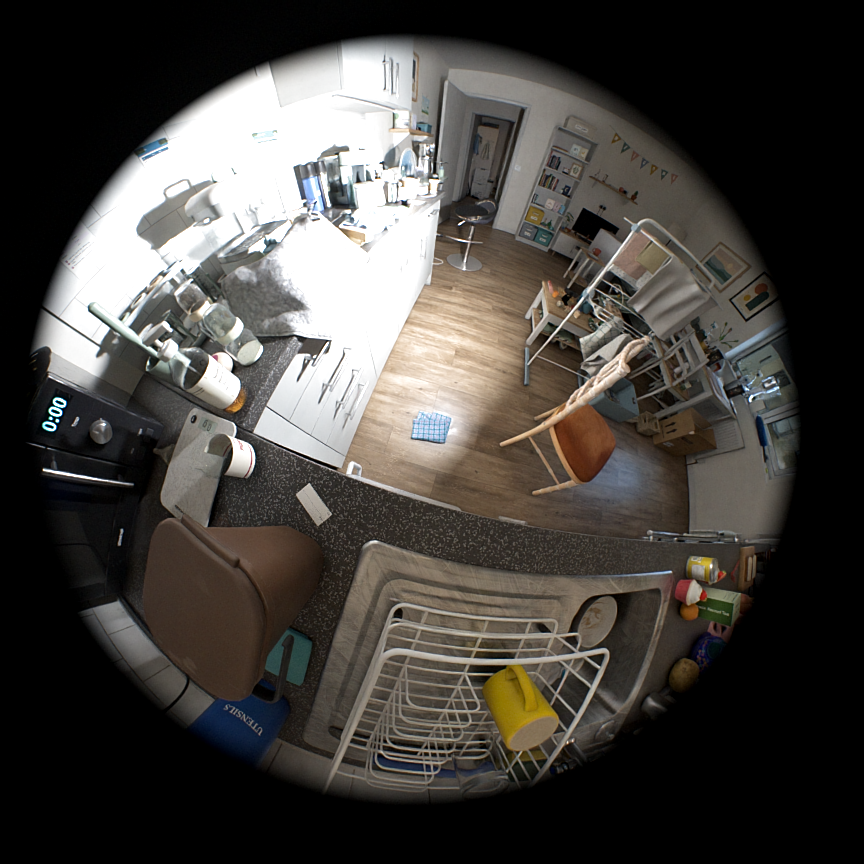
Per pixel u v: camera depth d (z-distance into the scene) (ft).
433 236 4.107
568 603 0.695
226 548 0.310
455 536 0.852
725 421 2.553
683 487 3.706
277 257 0.901
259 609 0.263
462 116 3.378
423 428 4.115
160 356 0.492
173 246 0.887
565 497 3.717
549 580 0.750
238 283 0.865
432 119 3.231
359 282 1.965
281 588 0.394
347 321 1.794
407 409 4.296
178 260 1.016
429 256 4.502
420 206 2.375
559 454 2.580
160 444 0.894
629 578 0.702
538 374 4.805
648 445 4.231
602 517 3.524
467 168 8.535
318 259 1.155
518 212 7.262
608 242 4.953
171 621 0.186
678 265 0.961
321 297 1.326
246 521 0.808
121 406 0.579
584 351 3.334
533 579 0.757
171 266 0.927
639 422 4.301
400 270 2.678
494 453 4.032
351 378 2.717
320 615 0.677
